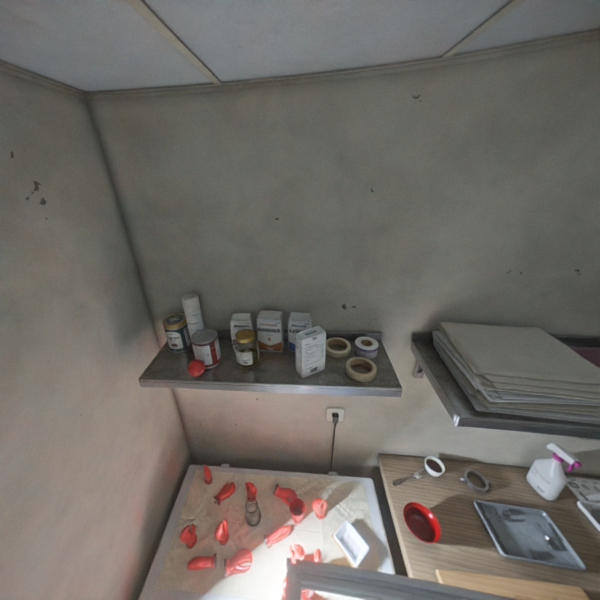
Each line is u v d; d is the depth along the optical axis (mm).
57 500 761
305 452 1507
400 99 779
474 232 916
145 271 1106
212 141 872
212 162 900
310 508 1258
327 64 704
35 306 688
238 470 1427
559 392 724
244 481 1376
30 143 686
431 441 1369
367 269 1009
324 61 682
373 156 847
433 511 1210
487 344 889
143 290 1143
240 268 1058
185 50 565
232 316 1057
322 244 985
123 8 432
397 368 1193
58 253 750
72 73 693
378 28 539
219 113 837
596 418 758
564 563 1076
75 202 806
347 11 471
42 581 736
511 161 821
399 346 1143
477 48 702
